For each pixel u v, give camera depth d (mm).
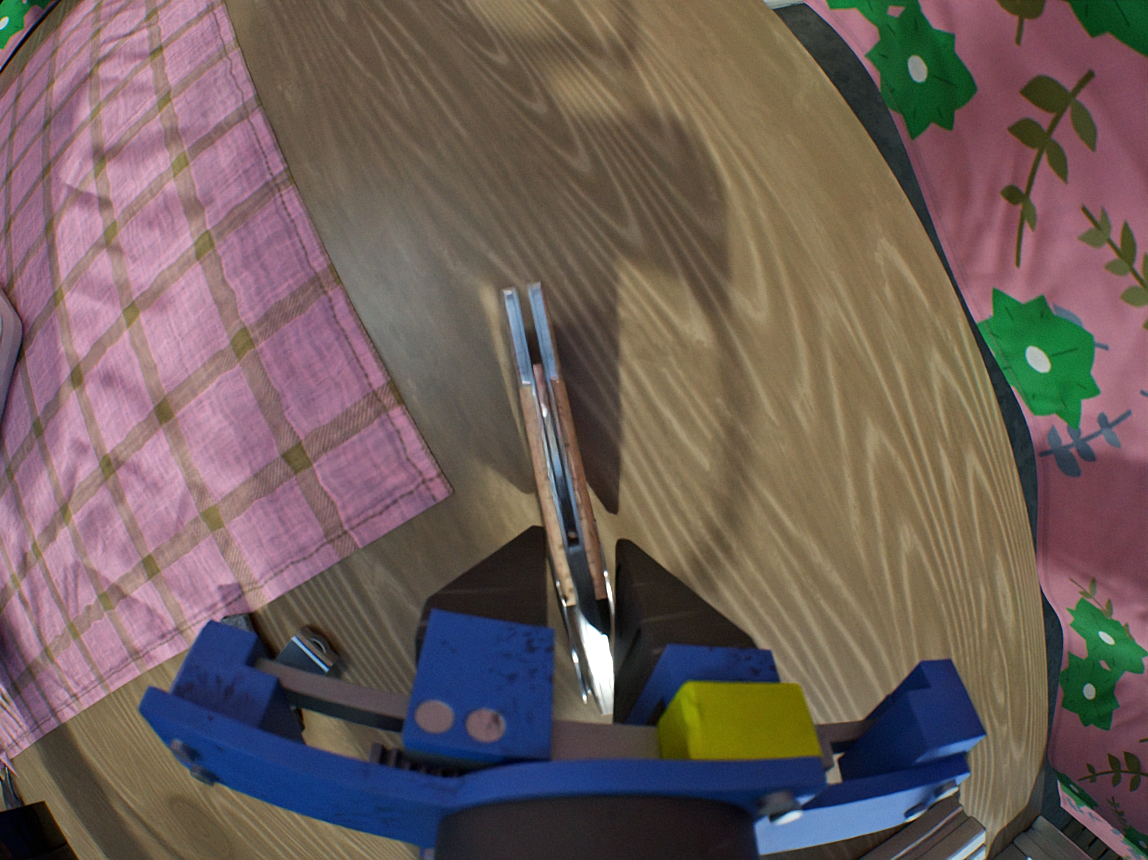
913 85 143
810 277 167
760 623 173
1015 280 138
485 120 158
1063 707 182
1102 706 147
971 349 172
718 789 61
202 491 159
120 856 166
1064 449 156
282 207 155
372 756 86
